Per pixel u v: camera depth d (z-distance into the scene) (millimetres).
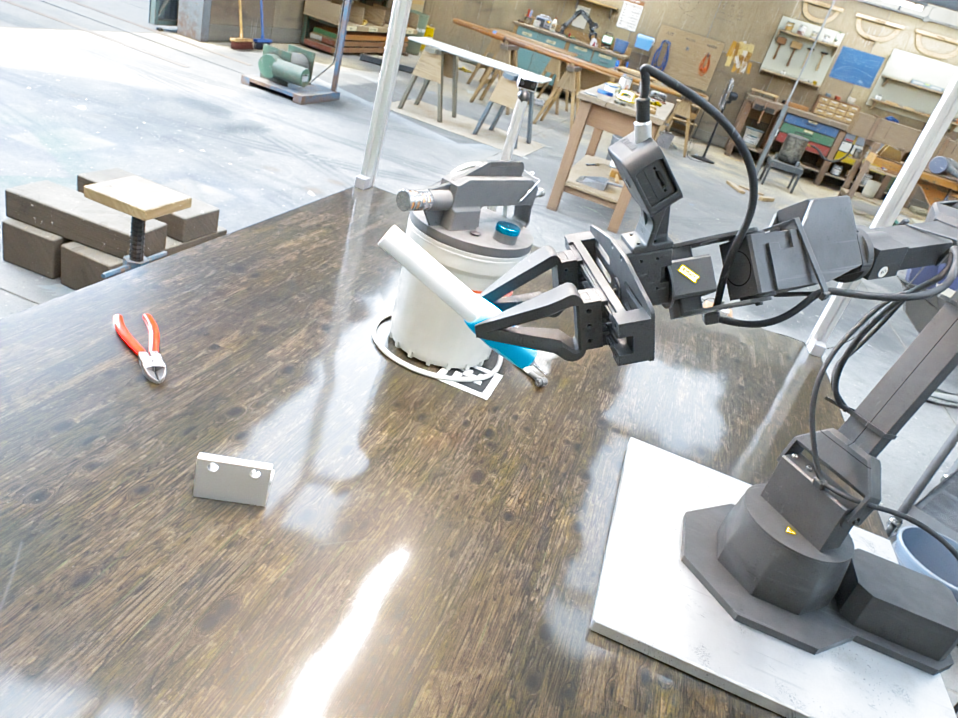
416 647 630
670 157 8974
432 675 610
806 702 680
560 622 701
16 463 689
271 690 559
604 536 835
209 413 833
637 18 10960
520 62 11045
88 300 973
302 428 856
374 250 1418
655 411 1147
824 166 10393
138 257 1809
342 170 4556
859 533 966
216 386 882
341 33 6135
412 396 986
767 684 685
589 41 11249
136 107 4501
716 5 10616
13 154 3316
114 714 513
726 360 1423
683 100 9074
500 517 813
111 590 598
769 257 525
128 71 5223
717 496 949
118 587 602
